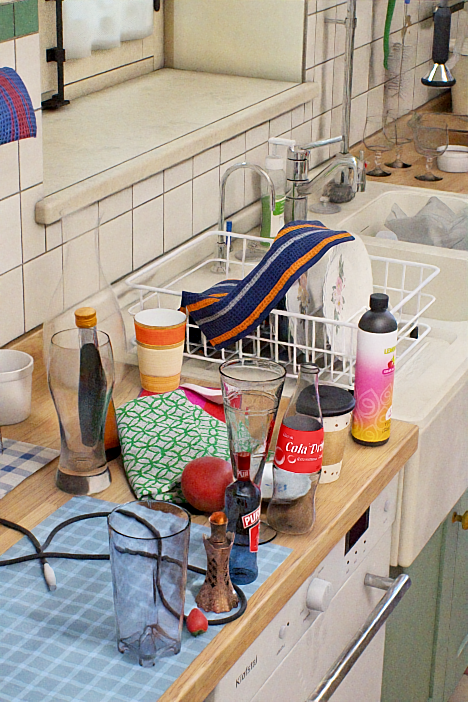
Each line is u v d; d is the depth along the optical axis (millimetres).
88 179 2336
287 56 3068
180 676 1497
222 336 2235
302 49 3051
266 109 2861
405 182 3287
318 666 1947
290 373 2287
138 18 3006
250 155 2888
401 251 2847
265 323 2403
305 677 1906
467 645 2808
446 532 2501
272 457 1965
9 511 1816
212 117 2760
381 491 1969
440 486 2246
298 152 2877
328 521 1810
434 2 3755
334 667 1850
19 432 2029
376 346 1952
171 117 2753
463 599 2742
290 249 2191
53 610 1605
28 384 2049
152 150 2520
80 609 1606
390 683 2374
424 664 2558
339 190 3109
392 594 2016
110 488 1879
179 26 3153
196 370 2250
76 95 2891
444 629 2612
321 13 3086
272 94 2963
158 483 1857
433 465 2187
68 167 2402
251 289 2193
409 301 2867
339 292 2249
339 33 3199
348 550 1960
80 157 2463
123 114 2768
